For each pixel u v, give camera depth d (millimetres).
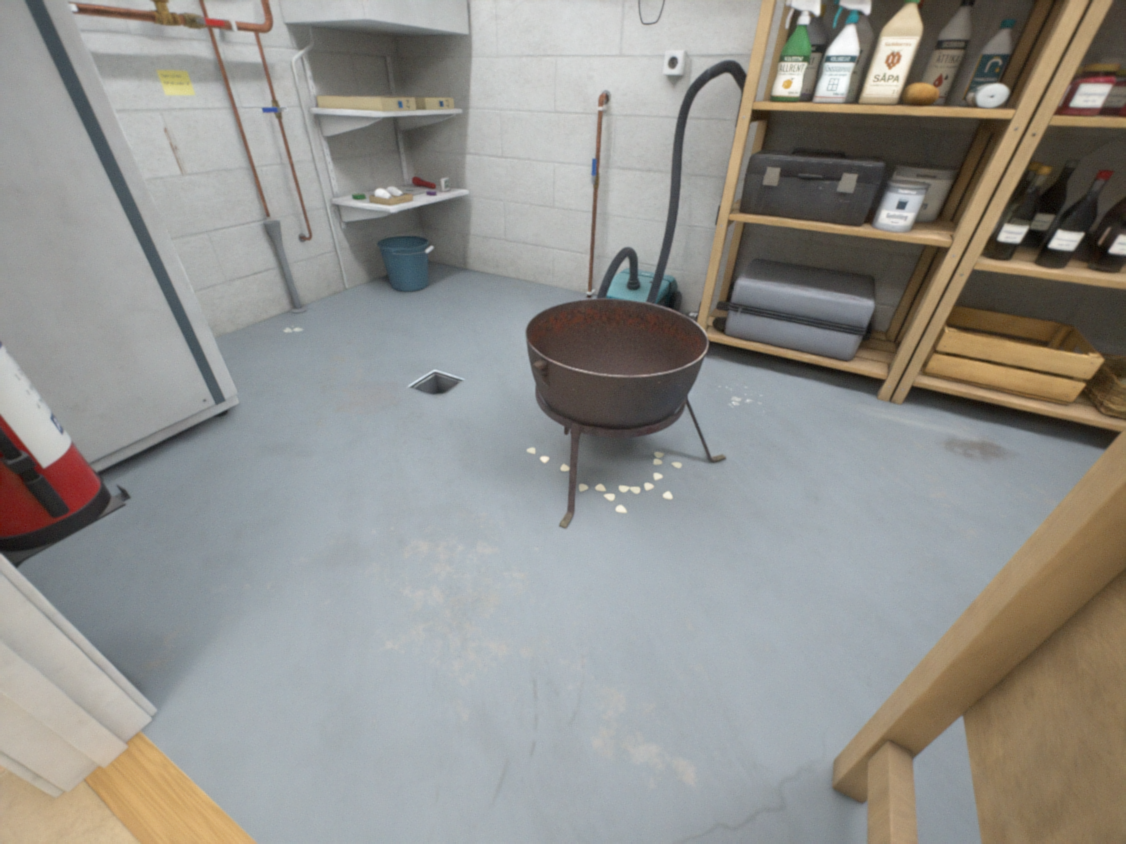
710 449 1463
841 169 1470
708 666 910
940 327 1523
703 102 1885
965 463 1432
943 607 1026
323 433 1489
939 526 1220
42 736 676
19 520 705
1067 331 1625
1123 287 1286
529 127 2258
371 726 814
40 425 698
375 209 2173
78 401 1183
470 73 2261
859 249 1886
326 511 1219
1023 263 1404
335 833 697
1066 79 1153
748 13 1691
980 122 1551
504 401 1662
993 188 1307
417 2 1871
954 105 1566
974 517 1248
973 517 1248
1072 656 431
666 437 1509
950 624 993
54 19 972
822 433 1544
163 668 886
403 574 1067
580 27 1955
